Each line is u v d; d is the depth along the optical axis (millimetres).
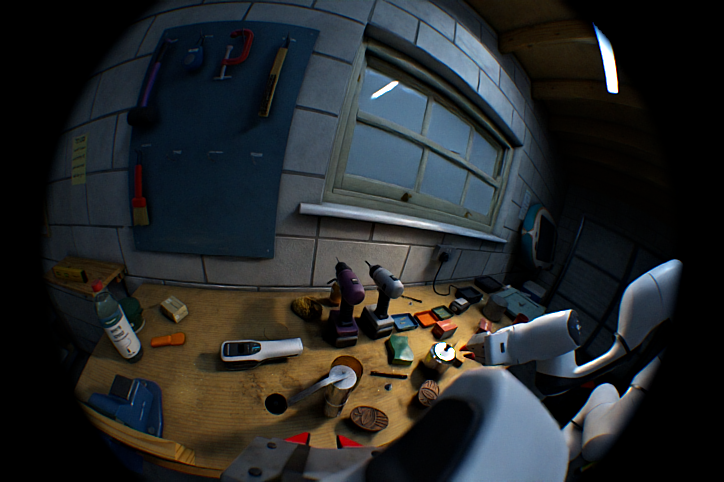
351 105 607
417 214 919
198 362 307
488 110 762
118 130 183
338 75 453
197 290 539
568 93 476
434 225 821
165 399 171
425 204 940
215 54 252
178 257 482
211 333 408
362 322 651
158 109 247
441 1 329
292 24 299
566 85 457
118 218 300
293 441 82
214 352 358
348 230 715
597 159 792
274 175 519
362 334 593
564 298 1957
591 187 1353
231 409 244
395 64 597
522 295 1037
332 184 704
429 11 365
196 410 198
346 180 738
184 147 354
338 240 720
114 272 294
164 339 289
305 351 474
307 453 53
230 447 164
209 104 334
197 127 349
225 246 538
